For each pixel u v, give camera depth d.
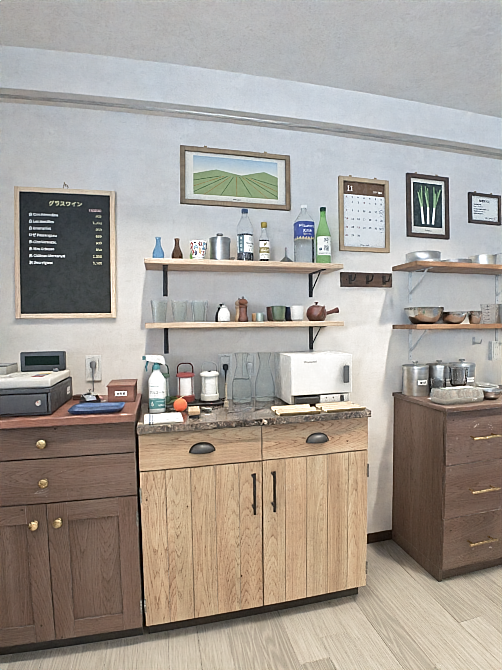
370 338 2.125
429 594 1.717
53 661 1.362
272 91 1.831
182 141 1.851
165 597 1.463
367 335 2.120
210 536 1.501
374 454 2.152
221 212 1.907
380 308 2.136
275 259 1.981
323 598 1.694
